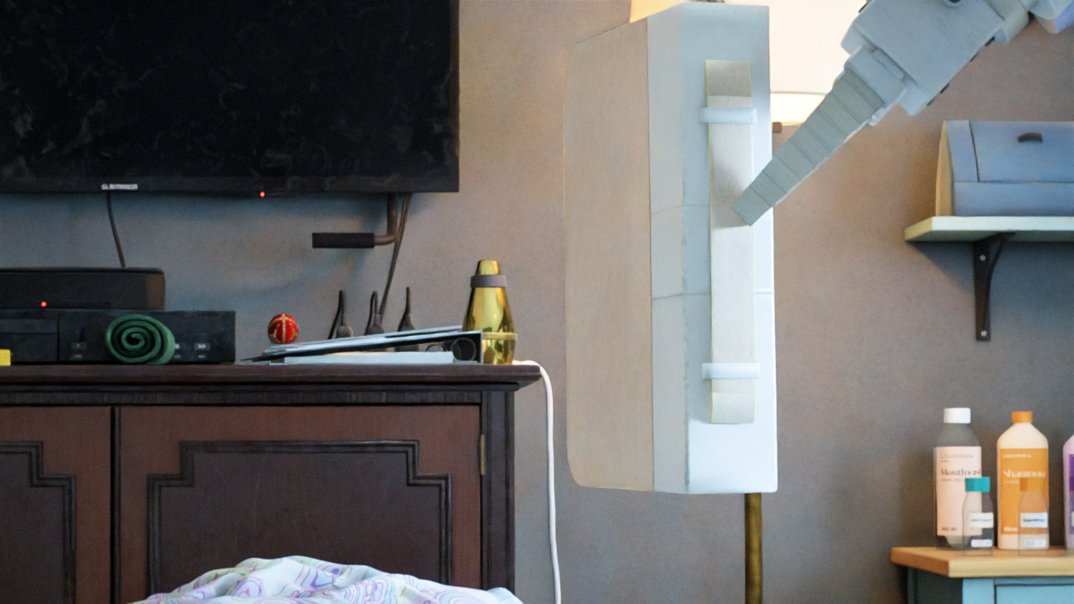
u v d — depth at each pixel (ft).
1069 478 11.854
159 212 12.769
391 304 12.804
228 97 12.522
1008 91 13.036
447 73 12.578
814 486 12.863
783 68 10.834
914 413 12.912
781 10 10.872
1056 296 12.987
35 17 12.468
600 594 12.774
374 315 11.804
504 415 10.359
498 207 12.861
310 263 12.795
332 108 12.550
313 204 12.813
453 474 10.337
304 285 12.787
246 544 10.275
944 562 11.512
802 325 12.908
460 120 12.877
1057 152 12.546
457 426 10.349
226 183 12.526
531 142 12.890
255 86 12.529
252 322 12.762
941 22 4.122
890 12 4.126
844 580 12.844
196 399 10.306
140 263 12.749
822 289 12.924
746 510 11.240
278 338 11.708
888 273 12.947
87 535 10.244
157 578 10.236
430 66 12.574
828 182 12.958
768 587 12.821
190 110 12.513
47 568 10.226
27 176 12.473
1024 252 12.991
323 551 10.290
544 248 12.862
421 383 10.333
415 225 12.834
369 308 11.997
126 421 10.279
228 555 10.268
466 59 12.897
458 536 10.323
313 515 10.296
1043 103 13.042
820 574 12.839
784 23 10.866
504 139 12.883
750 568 11.213
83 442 10.265
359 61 12.555
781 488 12.854
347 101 12.553
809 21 10.904
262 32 12.528
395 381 10.253
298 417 10.317
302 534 10.289
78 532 10.243
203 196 12.786
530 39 12.920
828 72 10.912
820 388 12.894
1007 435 12.422
